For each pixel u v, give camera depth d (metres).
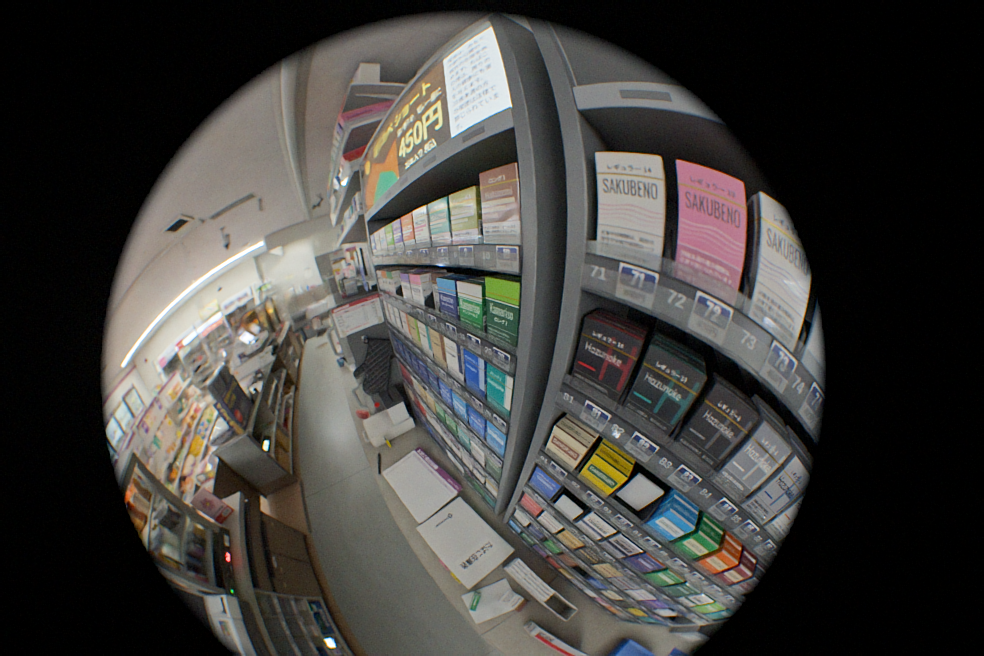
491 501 0.631
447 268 0.733
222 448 0.812
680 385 0.098
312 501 1.302
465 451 0.587
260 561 0.398
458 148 0.148
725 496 0.051
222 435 0.826
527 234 0.158
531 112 0.072
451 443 0.706
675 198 0.115
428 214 0.271
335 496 1.379
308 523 1.120
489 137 0.116
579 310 0.157
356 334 0.811
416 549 0.557
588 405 0.181
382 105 0.273
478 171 0.225
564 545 0.326
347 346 0.808
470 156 0.167
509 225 0.171
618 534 0.191
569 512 0.278
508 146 0.135
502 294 0.227
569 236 0.128
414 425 1.041
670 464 0.111
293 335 3.414
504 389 0.306
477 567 0.483
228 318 2.394
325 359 3.406
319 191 1.406
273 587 0.329
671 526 0.108
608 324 0.142
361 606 0.651
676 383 0.101
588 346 0.164
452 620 0.638
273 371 2.317
